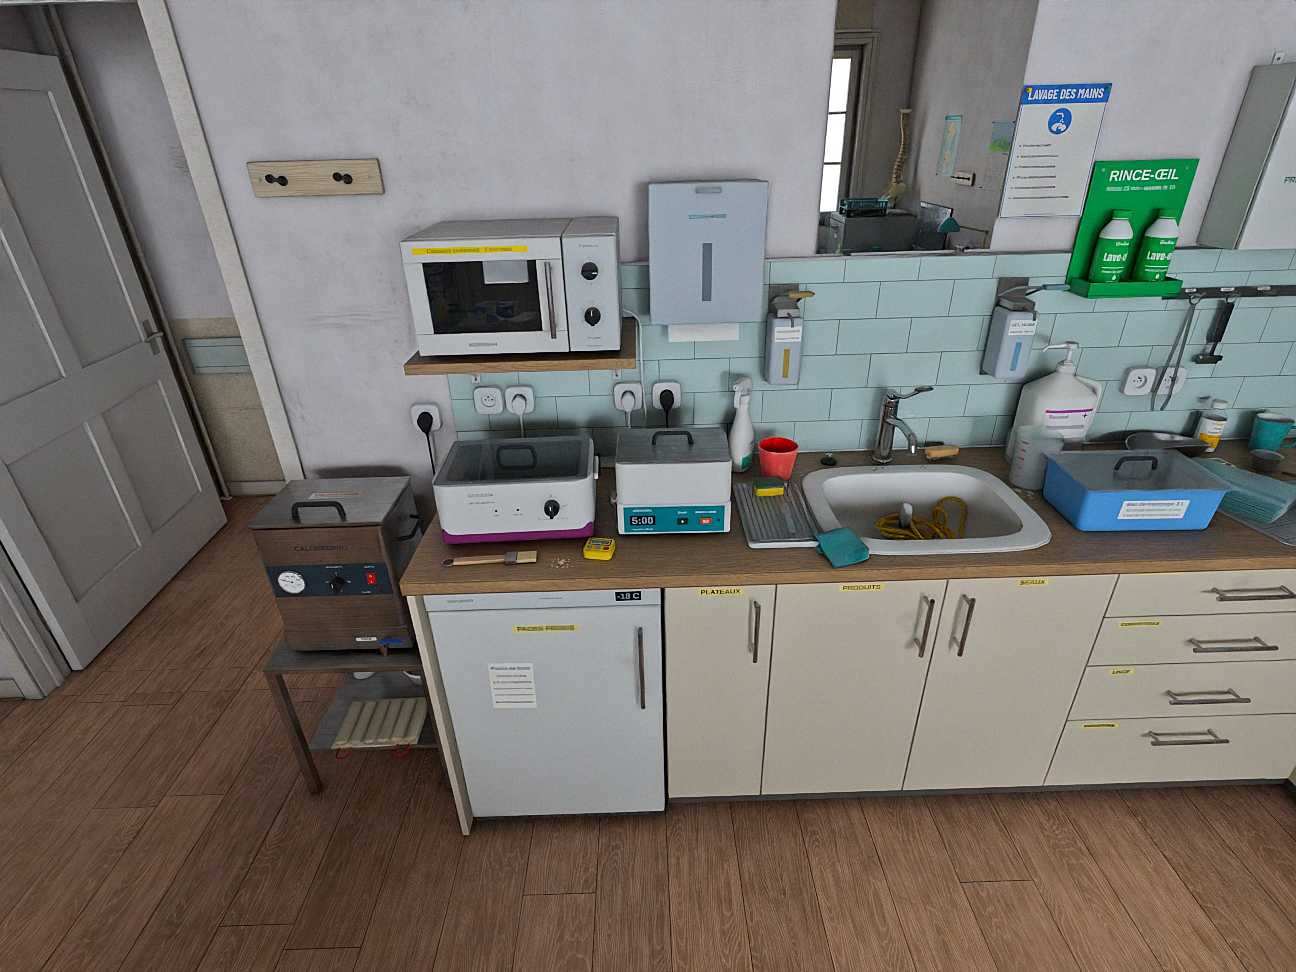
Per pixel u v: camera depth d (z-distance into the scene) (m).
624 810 1.915
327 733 2.059
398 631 1.849
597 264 1.427
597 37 1.553
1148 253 1.725
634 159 1.672
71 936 1.708
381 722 2.066
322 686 2.464
